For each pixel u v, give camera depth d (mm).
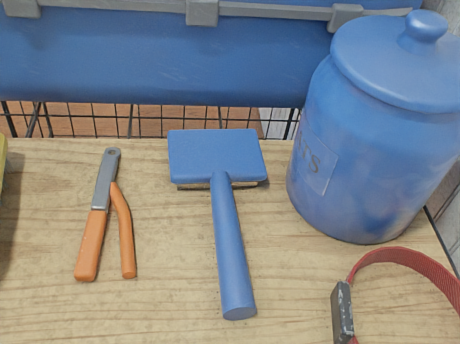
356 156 329
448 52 323
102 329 327
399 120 305
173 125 1322
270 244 392
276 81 463
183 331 332
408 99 291
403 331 350
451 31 463
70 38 407
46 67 428
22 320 325
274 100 486
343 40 329
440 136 309
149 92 462
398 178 331
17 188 405
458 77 307
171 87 458
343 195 360
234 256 351
